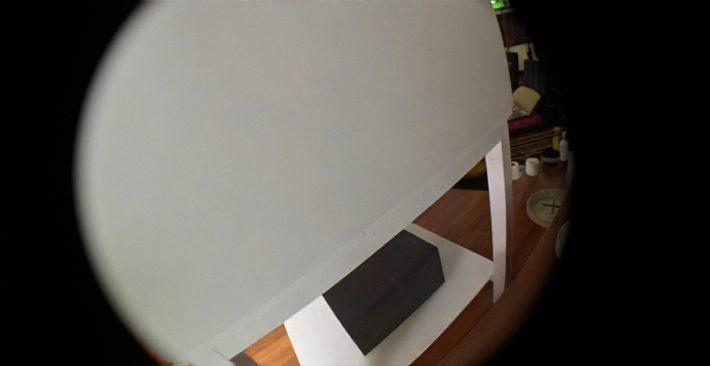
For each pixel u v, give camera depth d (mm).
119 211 201
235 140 240
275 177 267
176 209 226
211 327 266
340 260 356
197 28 202
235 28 218
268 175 263
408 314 765
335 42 268
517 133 1832
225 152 238
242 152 246
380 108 315
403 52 315
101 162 186
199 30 203
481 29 388
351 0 265
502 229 637
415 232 1127
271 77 244
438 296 789
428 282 776
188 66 206
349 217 327
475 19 376
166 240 226
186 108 213
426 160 377
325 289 354
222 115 230
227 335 284
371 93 304
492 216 650
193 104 216
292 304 332
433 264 766
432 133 371
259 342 1167
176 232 230
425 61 336
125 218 205
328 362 737
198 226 239
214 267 255
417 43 323
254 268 277
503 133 512
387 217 369
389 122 327
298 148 273
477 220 1288
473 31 378
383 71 306
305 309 990
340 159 302
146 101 196
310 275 324
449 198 1570
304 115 269
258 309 297
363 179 325
